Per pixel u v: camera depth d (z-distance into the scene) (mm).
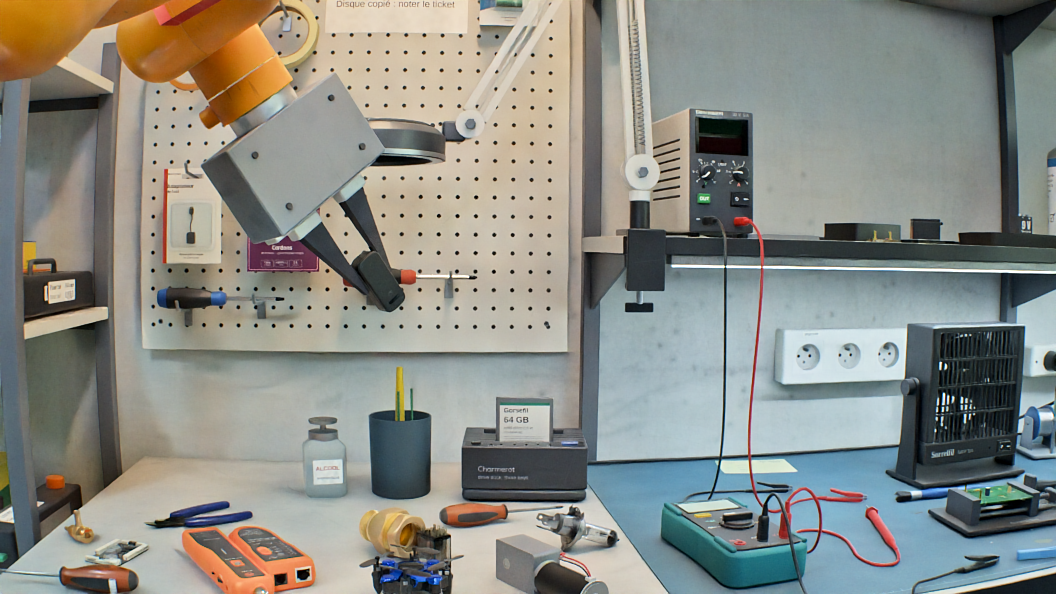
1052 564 749
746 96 1306
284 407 1249
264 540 814
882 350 1326
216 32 654
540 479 1069
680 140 1062
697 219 1039
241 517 951
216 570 737
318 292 1228
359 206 837
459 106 1238
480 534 947
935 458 1076
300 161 769
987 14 1333
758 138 1311
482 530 961
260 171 742
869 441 1359
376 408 1265
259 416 1246
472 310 1254
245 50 730
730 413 1327
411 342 1246
